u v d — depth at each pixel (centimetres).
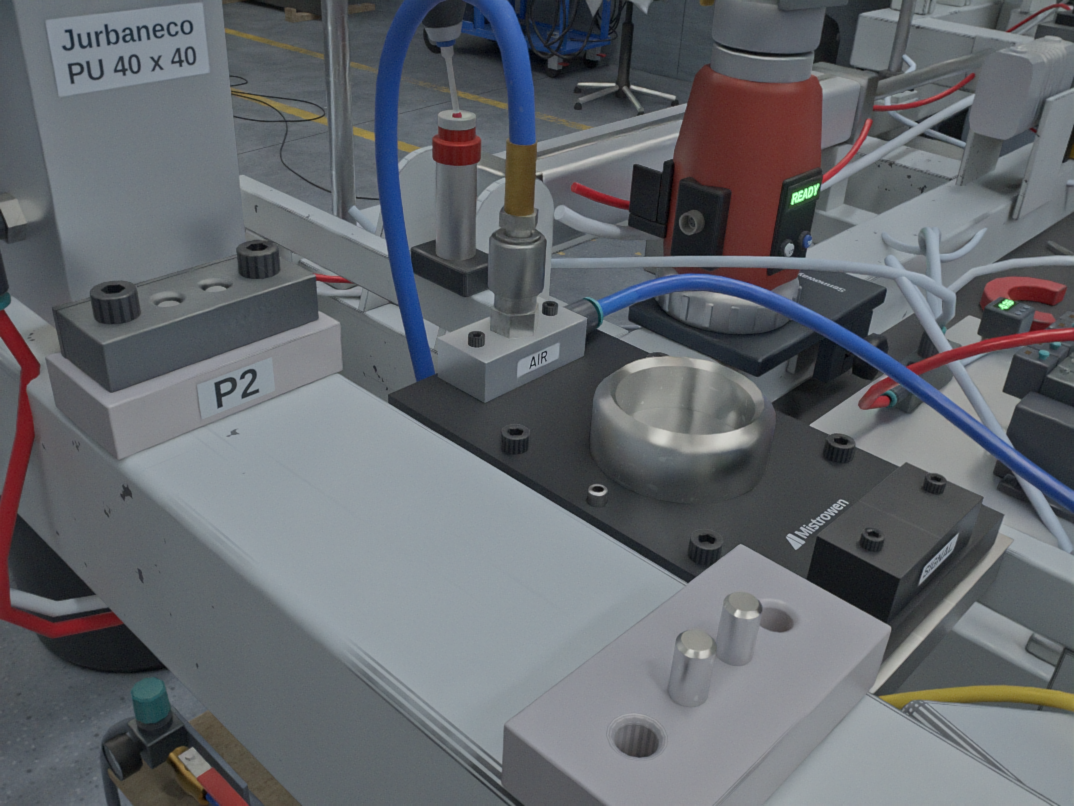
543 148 86.7
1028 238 125.1
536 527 27.7
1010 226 118.1
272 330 32.4
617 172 87.6
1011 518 60.8
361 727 24.2
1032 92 106.5
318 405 32.5
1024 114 107.3
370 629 24.1
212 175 32.1
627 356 54.2
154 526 29.2
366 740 24.2
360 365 86.1
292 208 74.7
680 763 19.0
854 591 37.9
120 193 30.1
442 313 66.1
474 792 21.4
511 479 29.6
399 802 24.2
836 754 21.6
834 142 114.3
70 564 36.7
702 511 42.8
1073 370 63.6
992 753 23.0
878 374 92.7
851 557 37.5
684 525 42.0
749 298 59.7
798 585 23.4
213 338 30.9
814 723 20.8
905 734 22.1
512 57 44.6
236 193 33.0
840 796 20.7
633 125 93.9
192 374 30.2
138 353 29.2
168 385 29.7
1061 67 110.4
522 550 26.9
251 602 26.2
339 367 34.3
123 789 104.3
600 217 88.4
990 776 21.3
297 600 24.9
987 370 76.8
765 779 19.8
